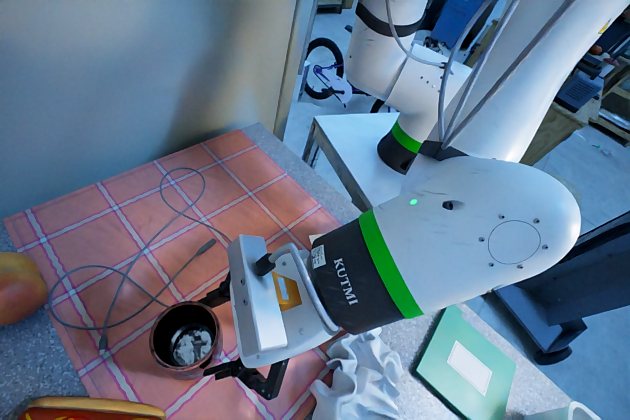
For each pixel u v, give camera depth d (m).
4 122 0.360
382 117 0.838
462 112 0.287
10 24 0.303
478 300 1.615
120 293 0.375
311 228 0.519
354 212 0.570
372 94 0.616
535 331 1.427
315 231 0.517
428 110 0.566
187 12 0.432
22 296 0.297
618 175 3.201
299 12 0.595
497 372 0.422
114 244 0.414
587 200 2.650
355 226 0.234
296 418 0.337
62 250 0.390
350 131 0.750
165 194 0.489
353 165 0.665
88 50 0.374
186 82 0.518
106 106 0.443
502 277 0.184
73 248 0.396
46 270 0.370
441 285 0.191
